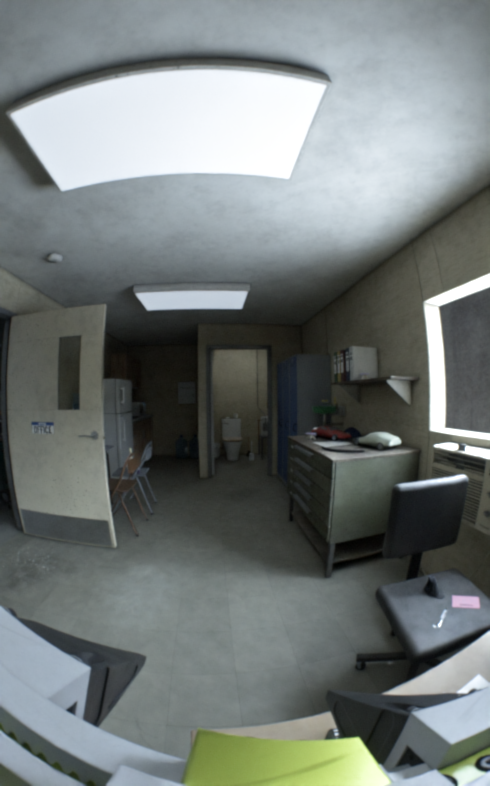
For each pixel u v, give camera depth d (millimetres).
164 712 586
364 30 223
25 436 1875
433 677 246
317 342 3693
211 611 1323
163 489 3614
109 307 3130
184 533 2366
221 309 3523
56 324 1898
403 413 1887
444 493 900
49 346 1895
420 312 1618
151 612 1264
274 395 4318
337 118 682
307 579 1621
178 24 257
